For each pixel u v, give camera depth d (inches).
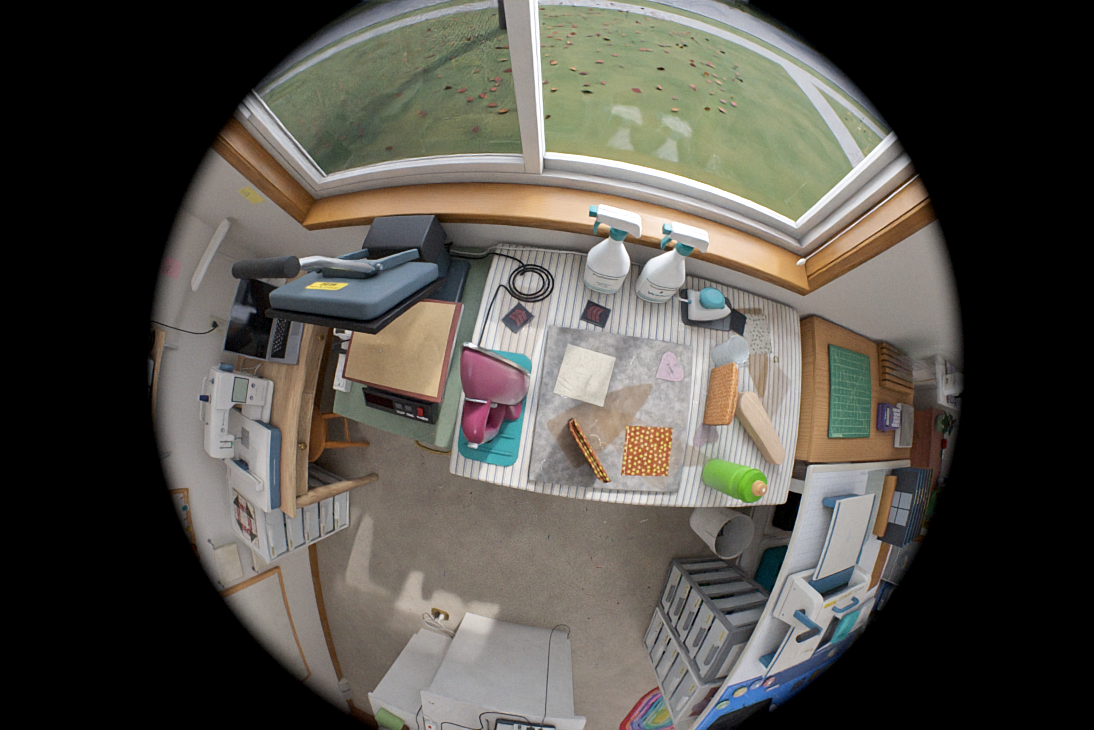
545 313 27.04
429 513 56.72
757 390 25.65
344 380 26.62
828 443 24.39
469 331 28.65
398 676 30.73
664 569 53.98
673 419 24.86
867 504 18.72
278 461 29.30
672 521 56.11
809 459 24.33
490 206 22.16
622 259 21.73
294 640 31.06
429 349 24.13
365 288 14.18
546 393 25.35
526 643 44.66
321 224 23.14
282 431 30.78
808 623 13.35
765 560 44.57
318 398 60.05
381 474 58.08
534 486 24.49
